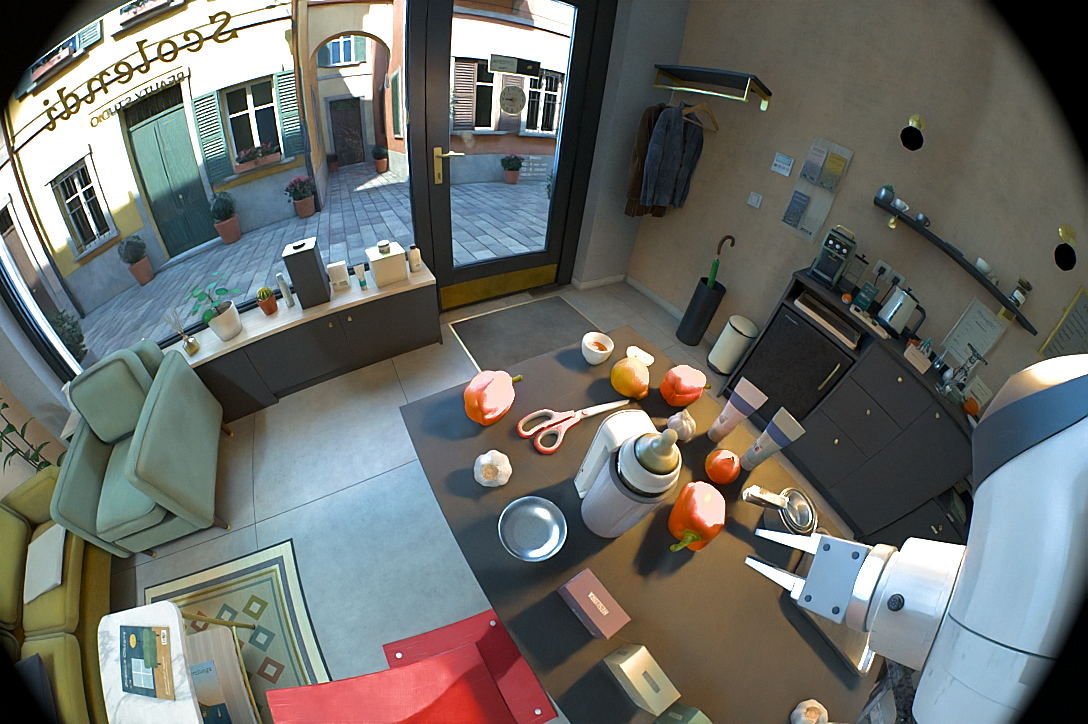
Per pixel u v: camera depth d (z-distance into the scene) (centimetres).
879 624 7.6
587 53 116.8
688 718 16.6
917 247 68.4
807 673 19.9
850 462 100.9
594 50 115.5
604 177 176.1
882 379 81.2
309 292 116.6
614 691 22.5
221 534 81.4
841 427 103.6
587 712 20.8
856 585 10.8
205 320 84.8
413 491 115.0
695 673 23.3
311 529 95.3
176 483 58.5
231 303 101.3
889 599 7.5
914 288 76.5
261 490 100.7
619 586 31.7
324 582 82.5
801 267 131.8
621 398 54.0
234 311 99.8
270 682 49.8
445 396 50.5
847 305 93.1
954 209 43.3
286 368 127.0
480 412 43.4
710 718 18.7
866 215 87.0
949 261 54.8
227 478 99.4
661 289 233.0
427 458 42.1
